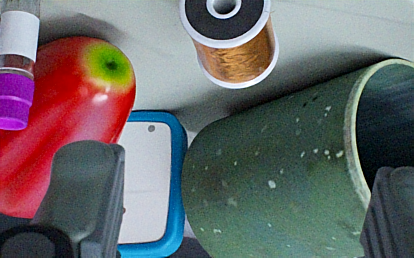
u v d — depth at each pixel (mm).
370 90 357
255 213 341
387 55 330
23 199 321
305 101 332
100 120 302
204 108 394
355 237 318
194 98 382
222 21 261
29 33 276
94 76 293
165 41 325
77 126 301
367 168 382
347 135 303
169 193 382
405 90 350
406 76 342
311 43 322
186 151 395
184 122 413
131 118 397
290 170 323
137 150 392
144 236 378
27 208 326
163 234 377
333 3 291
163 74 357
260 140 340
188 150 378
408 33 311
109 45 304
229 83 291
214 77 291
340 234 320
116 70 299
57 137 304
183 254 702
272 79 357
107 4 298
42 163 311
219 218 356
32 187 318
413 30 308
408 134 363
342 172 305
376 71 336
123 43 329
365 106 367
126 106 306
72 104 296
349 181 303
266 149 335
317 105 323
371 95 360
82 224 148
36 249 142
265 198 335
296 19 304
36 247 142
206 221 362
